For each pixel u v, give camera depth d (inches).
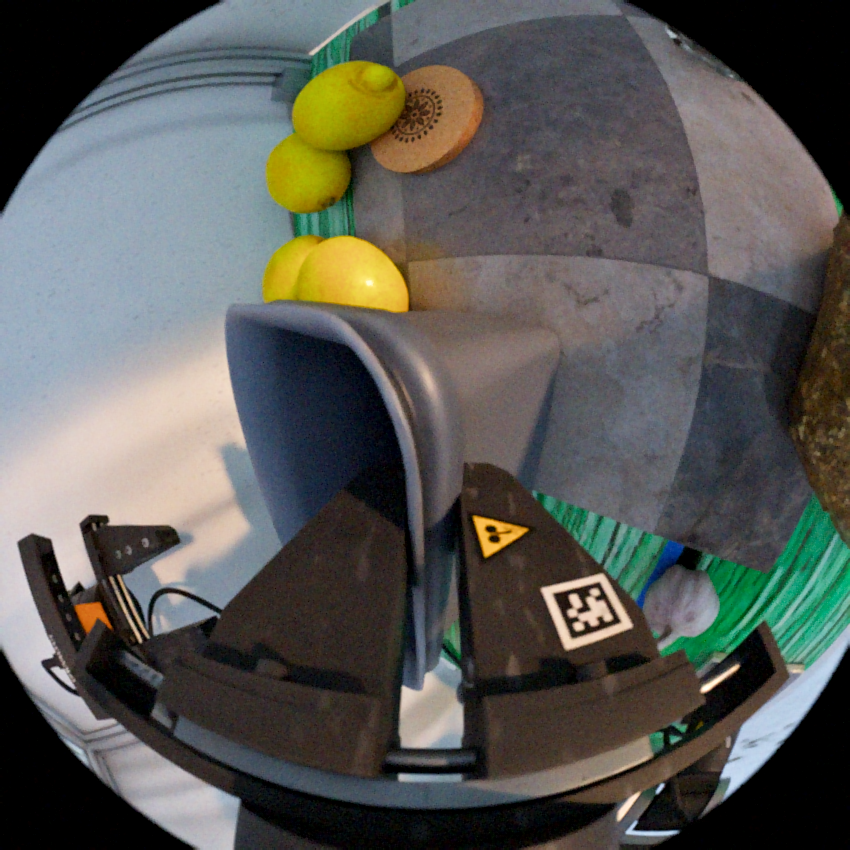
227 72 4.67
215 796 5.41
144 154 5.09
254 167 9.56
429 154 6.09
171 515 11.25
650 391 5.49
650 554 6.51
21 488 4.58
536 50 2.86
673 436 5.38
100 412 8.29
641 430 5.90
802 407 2.24
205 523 13.21
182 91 4.19
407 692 16.21
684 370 4.79
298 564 2.42
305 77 7.03
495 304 7.31
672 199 3.47
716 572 5.08
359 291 7.26
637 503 6.44
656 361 5.18
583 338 6.16
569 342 6.42
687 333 4.49
